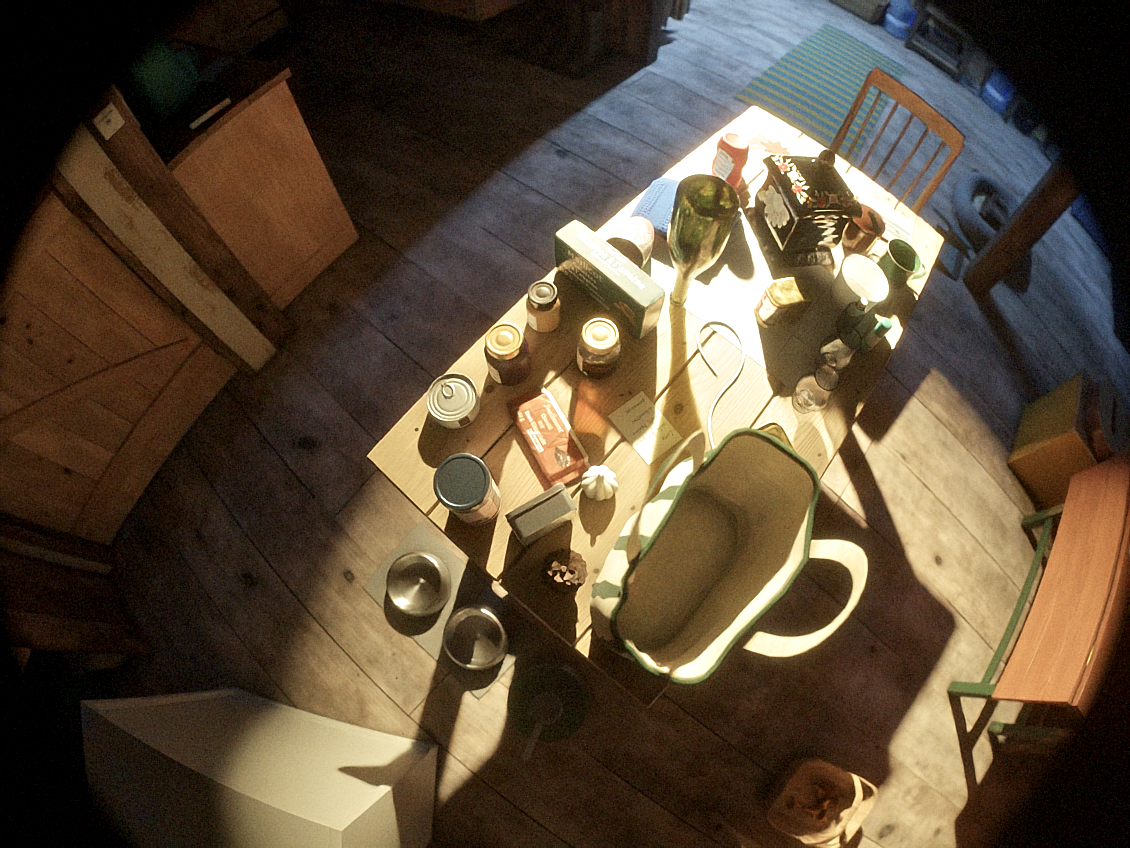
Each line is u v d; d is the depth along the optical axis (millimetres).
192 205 1097
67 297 934
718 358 921
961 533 1576
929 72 2539
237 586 1574
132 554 1602
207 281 1331
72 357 1060
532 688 1268
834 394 899
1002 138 2346
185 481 1685
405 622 1543
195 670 1482
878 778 1340
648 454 872
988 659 1428
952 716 1379
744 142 894
